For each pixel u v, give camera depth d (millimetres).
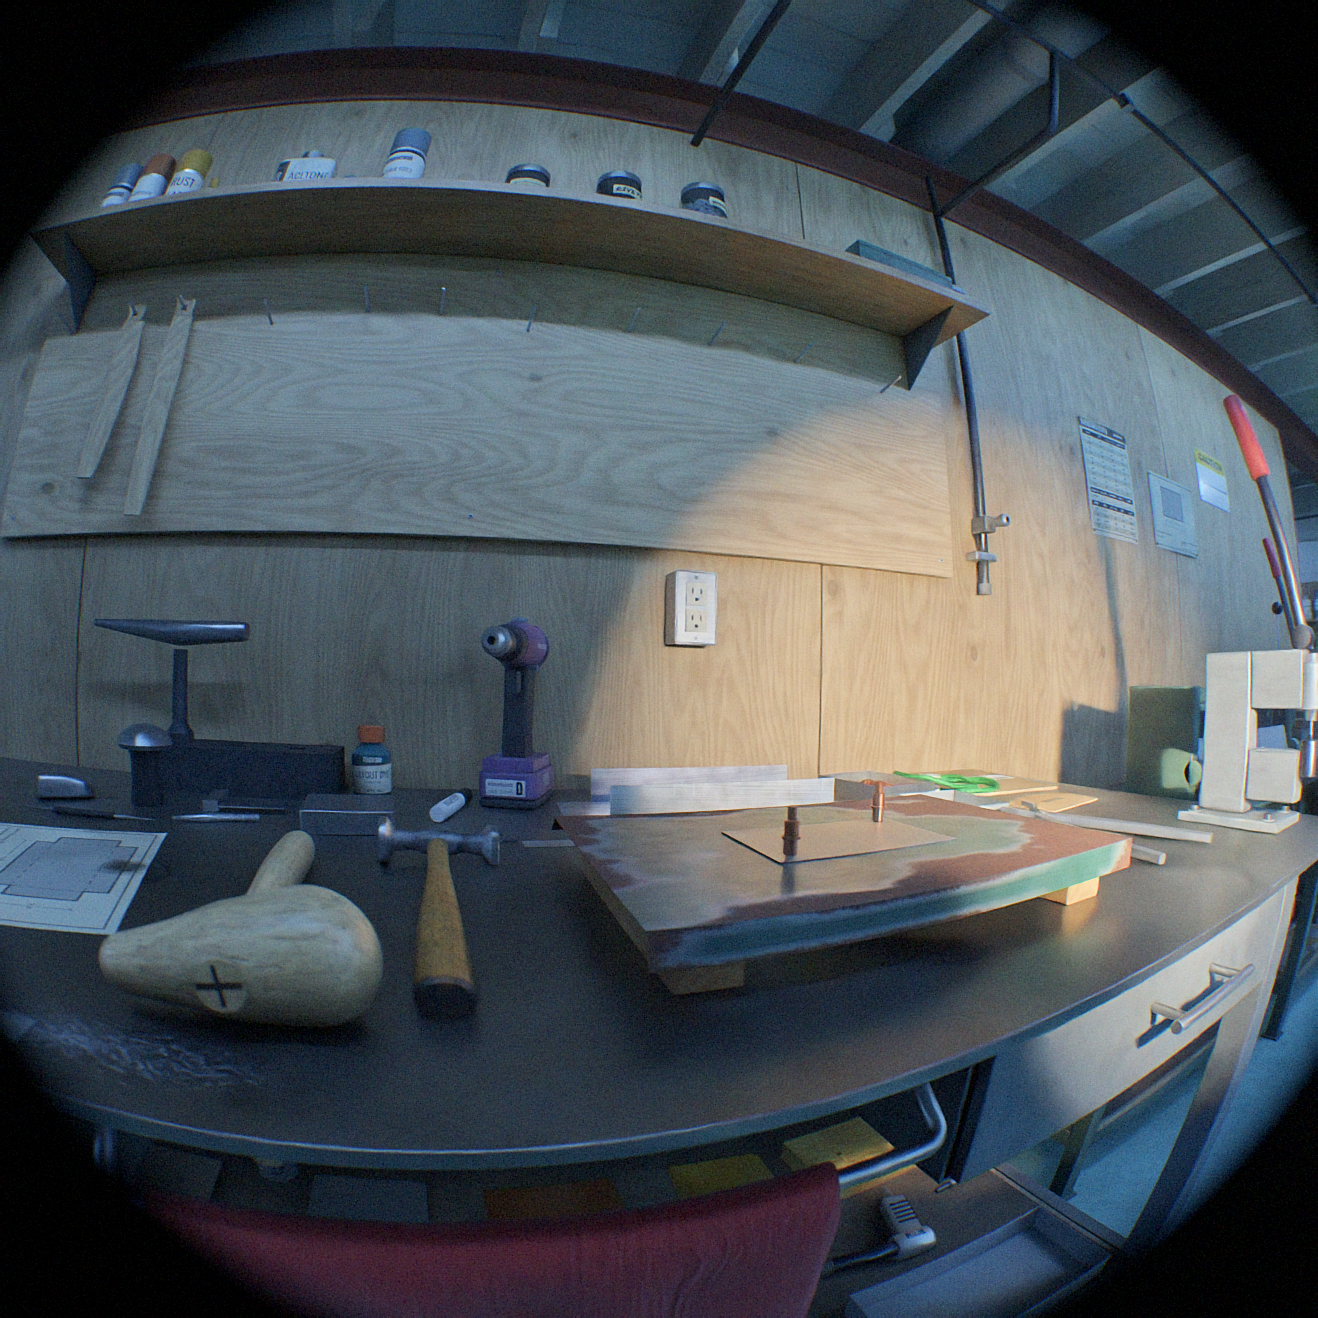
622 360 1018
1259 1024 486
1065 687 1326
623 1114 212
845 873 397
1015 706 1272
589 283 1005
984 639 1248
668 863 426
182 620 750
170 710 809
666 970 304
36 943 228
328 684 891
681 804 775
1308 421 2086
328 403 877
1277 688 526
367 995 249
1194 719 850
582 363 998
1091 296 1469
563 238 914
